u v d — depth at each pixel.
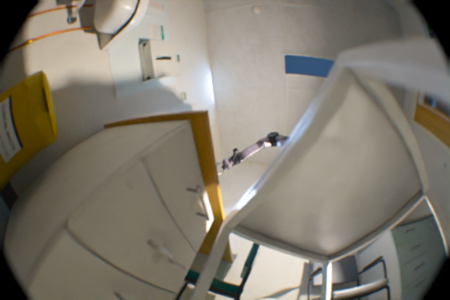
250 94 1.750
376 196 0.232
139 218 0.212
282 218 0.383
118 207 0.171
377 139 0.178
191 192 0.387
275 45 1.296
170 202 0.300
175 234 0.317
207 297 0.695
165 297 0.244
